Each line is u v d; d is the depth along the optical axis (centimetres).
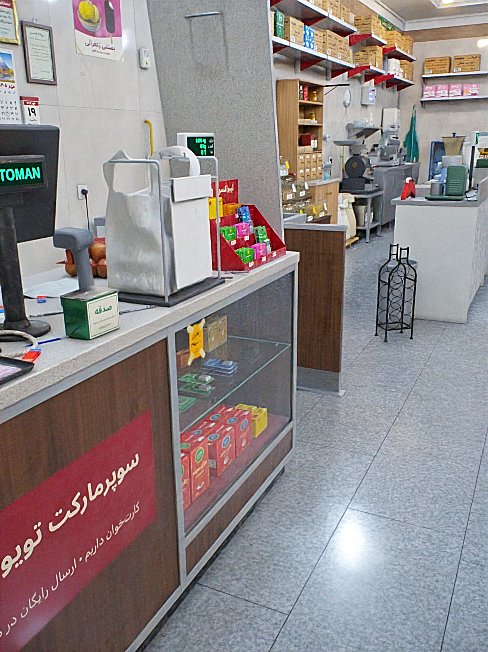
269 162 211.1
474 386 331.5
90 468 126.7
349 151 873.9
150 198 150.2
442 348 391.8
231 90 205.8
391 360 372.0
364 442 272.1
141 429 142.4
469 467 250.5
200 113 214.4
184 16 198.1
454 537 207.0
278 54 615.9
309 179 669.9
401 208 440.8
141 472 144.6
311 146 668.9
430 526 213.0
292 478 244.1
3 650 110.3
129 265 156.4
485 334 418.1
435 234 435.2
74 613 127.9
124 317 141.5
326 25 678.4
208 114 213.3
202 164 223.0
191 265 158.3
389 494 232.3
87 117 374.4
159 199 142.5
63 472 119.2
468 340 406.4
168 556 161.4
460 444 269.2
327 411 303.6
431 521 215.8
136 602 149.6
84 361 119.2
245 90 203.6
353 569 192.3
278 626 170.4
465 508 223.0
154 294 154.9
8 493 106.8
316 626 170.2
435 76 1042.1
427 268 444.2
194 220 157.7
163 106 219.6
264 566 194.2
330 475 245.9
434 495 231.3
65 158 361.4
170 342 148.5
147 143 433.1
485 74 1027.4
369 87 885.0
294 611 175.7
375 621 171.7
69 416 118.9
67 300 124.9
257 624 171.2
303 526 213.9
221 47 200.8
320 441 273.6
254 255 195.9
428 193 460.3
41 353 118.1
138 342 136.3
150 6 205.4
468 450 264.0
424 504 225.7
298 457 260.2
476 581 186.6
